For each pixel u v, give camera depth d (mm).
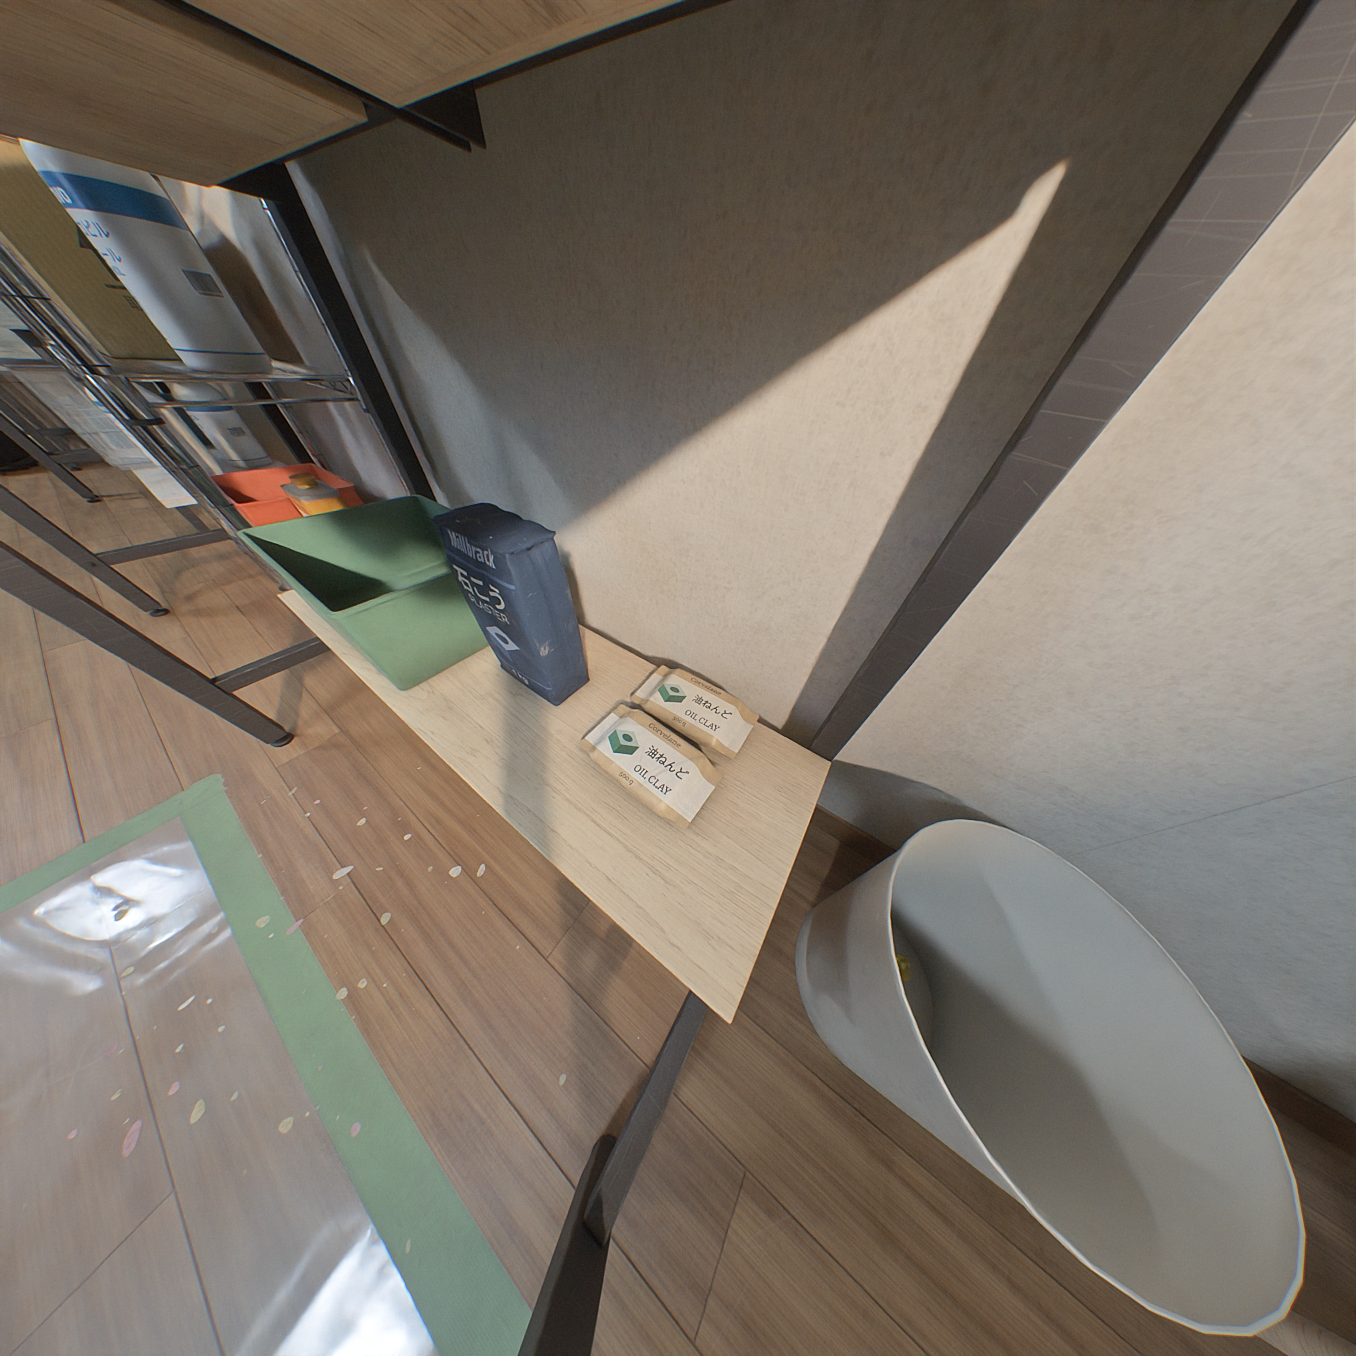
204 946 370
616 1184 209
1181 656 197
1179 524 169
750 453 271
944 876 357
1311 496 143
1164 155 119
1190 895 278
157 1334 222
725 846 294
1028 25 118
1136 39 110
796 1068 351
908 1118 332
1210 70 107
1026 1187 199
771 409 244
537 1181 286
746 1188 293
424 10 113
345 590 497
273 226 380
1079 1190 196
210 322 390
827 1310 254
